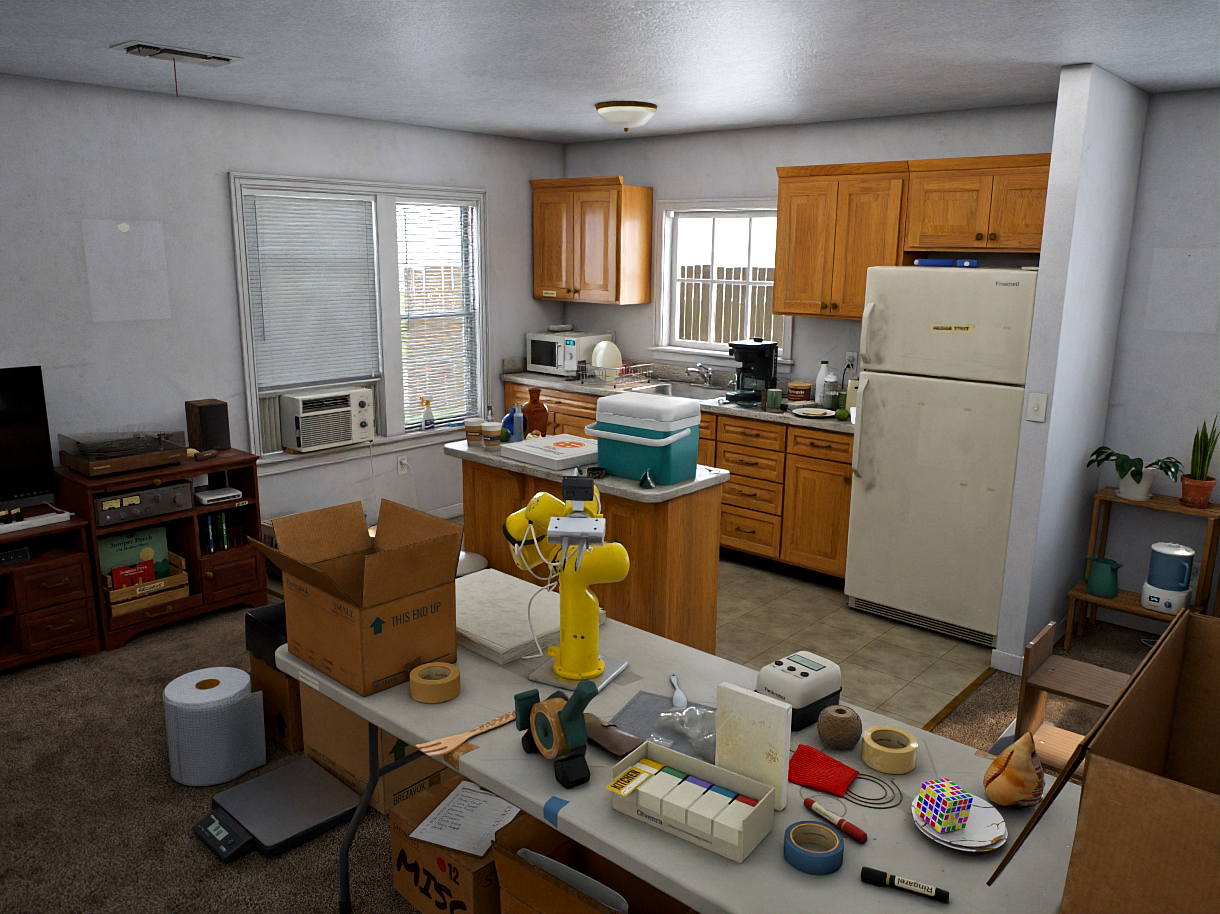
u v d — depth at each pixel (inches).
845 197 186.33
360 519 98.77
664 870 61.62
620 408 135.77
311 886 102.73
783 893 59.47
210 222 182.62
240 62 141.68
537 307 252.71
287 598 91.86
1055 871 61.89
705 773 68.38
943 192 173.69
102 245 168.61
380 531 98.54
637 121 178.72
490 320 240.83
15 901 99.91
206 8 108.95
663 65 140.13
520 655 93.00
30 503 166.32
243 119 184.35
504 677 88.66
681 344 239.01
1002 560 159.22
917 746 77.23
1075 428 157.64
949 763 74.73
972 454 159.71
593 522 78.82
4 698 143.87
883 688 150.37
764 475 196.64
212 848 107.85
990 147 178.82
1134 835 43.15
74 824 113.19
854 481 175.39
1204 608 164.53
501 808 100.30
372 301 214.24
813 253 193.00
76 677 151.02
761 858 62.85
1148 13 106.17
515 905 90.01
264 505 200.82
